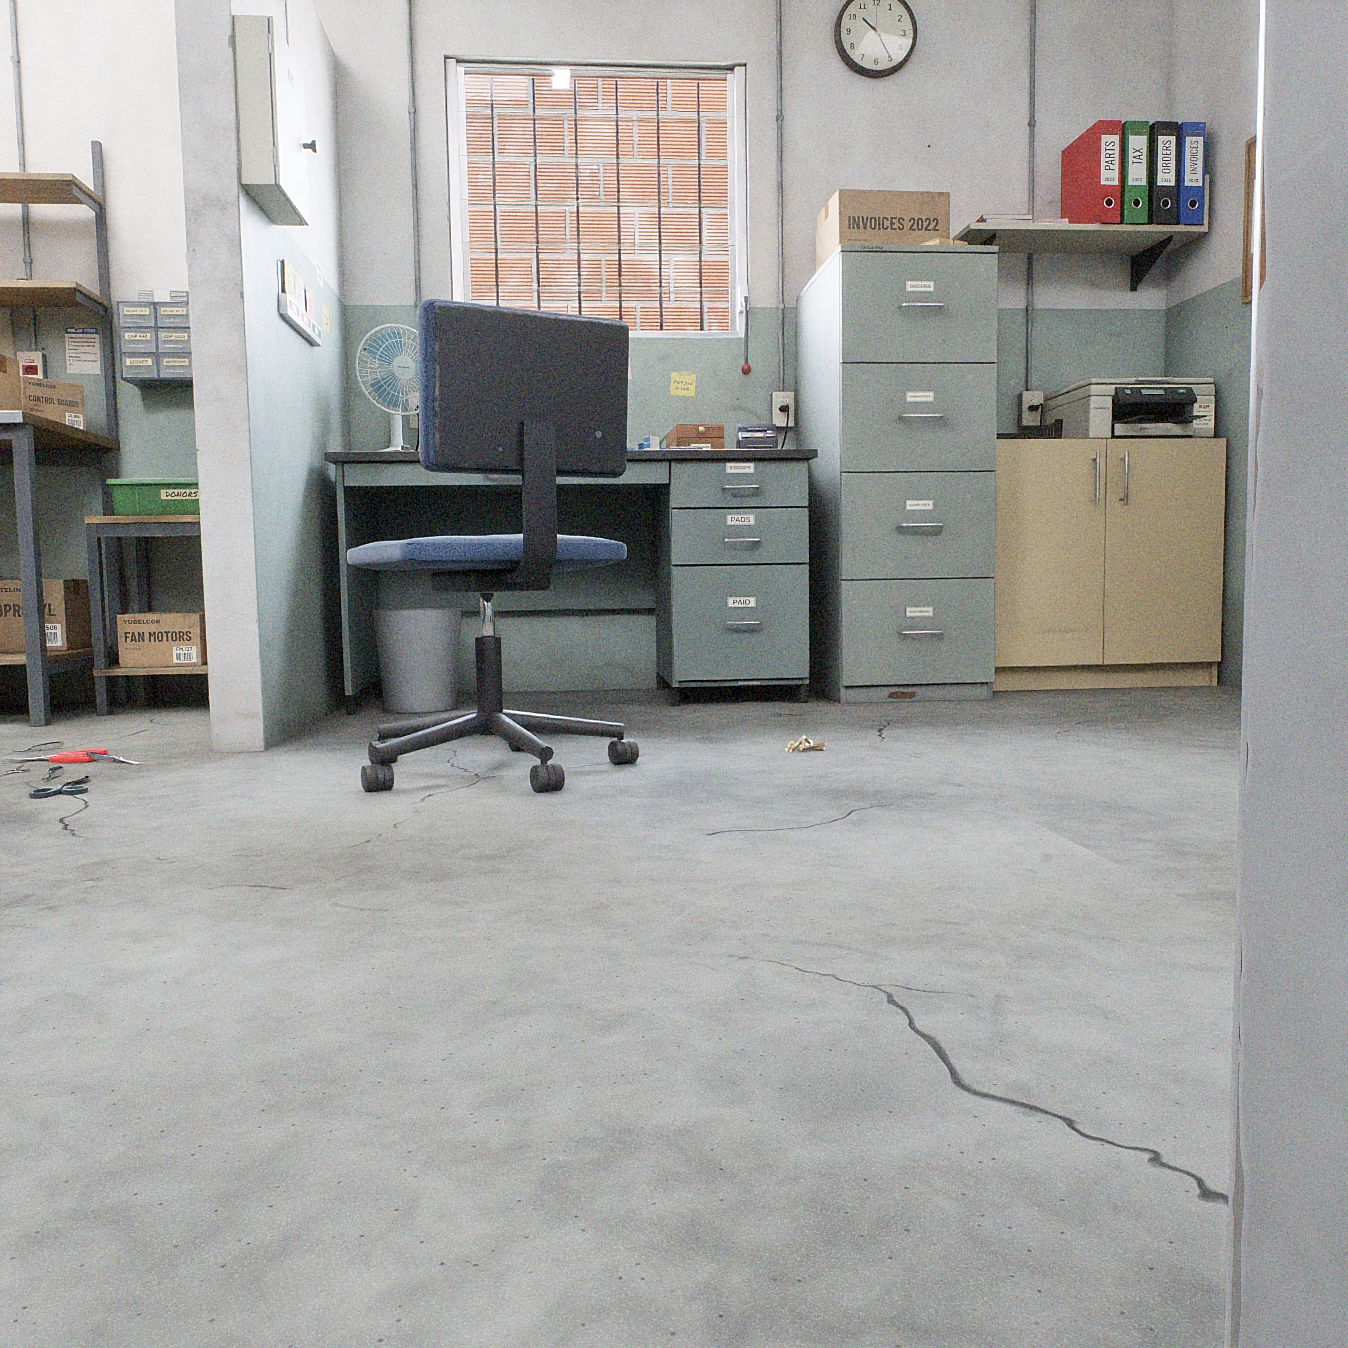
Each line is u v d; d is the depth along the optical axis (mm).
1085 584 3600
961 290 3277
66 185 3424
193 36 2456
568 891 1384
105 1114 818
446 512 3767
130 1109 826
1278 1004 86
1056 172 3908
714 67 3812
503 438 1968
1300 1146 84
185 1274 627
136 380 3554
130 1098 843
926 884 1389
